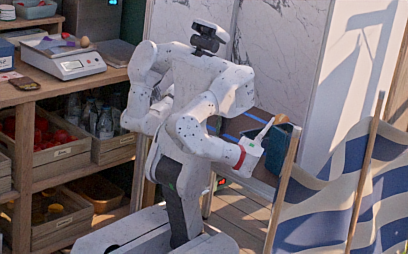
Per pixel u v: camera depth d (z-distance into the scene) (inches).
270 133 109.43
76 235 132.67
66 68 116.69
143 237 113.99
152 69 107.42
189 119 91.58
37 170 119.97
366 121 98.58
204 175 107.17
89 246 109.77
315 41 123.26
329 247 102.59
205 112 93.41
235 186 165.80
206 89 101.38
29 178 117.00
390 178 118.31
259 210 156.85
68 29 133.07
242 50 134.65
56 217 136.79
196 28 102.18
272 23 128.53
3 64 116.50
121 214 141.68
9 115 133.62
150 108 113.19
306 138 99.59
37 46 120.41
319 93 97.46
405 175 120.33
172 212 112.91
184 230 113.79
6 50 115.95
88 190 148.18
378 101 97.33
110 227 115.26
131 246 111.16
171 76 126.37
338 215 101.67
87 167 128.30
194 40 102.38
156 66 106.75
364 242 113.06
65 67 116.70
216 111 94.52
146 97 107.27
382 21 104.41
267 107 133.74
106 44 134.39
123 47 134.17
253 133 117.85
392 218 123.09
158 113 112.57
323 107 99.96
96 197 146.11
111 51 133.43
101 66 121.70
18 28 132.76
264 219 153.49
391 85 120.70
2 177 115.04
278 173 109.06
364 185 102.77
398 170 118.89
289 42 126.98
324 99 99.29
